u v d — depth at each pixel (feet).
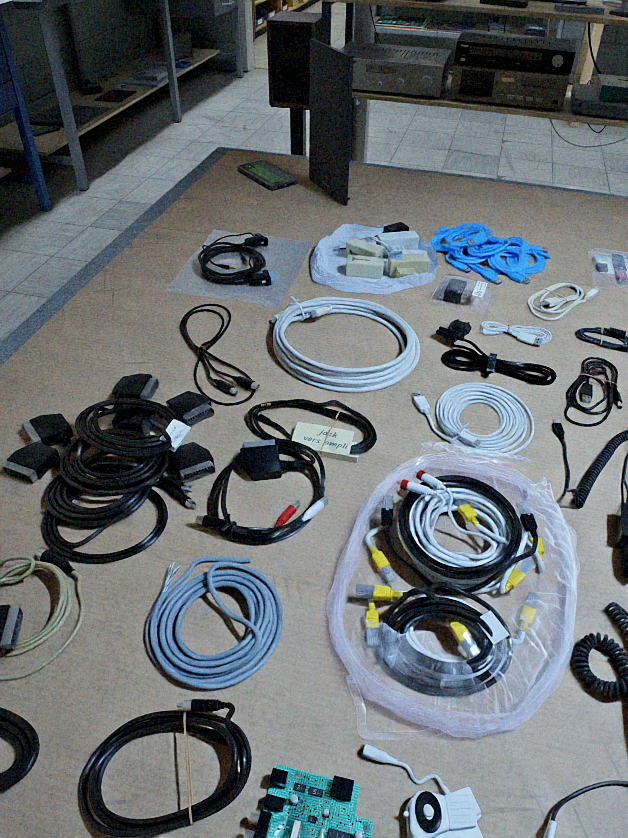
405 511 2.361
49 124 11.236
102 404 2.712
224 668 1.928
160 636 2.016
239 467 2.616
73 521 2.347
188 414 2.771
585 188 10.978
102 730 1.826
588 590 2.199
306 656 2.010
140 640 2.041
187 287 3.660
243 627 2.082
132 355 3.172
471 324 3.415
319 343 3.266
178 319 3.416
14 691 1.904
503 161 11.846
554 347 3.271
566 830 1.642
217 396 2.947
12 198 10.381
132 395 2.862
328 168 4.539
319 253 3.829
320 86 4.280
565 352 3.240
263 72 16.370
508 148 12.381
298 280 3.730
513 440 2.724
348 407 2.873
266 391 2.977
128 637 2.048
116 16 14.153
